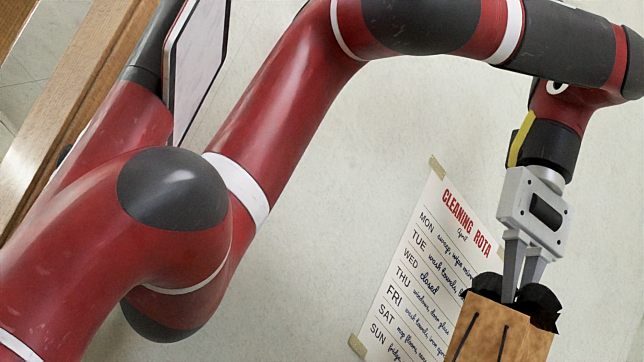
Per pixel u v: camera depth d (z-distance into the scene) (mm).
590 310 2784
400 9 2002
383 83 2466
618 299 2838
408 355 2476
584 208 2783
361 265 2420
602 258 2812
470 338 2260
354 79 2425
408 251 2484
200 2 1811
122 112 1820
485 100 2621
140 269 1758
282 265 2315
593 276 2793
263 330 2286
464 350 2260
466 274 2571
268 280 2296
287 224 2324
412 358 2481
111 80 2113
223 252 1851
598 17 2204
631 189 2876
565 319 2737
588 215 2790
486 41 2060
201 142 2224
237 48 2274
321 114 2115
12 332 1678
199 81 1962
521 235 2284
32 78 5499
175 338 1955
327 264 2373
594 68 2181
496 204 2629
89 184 1753
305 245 2346
